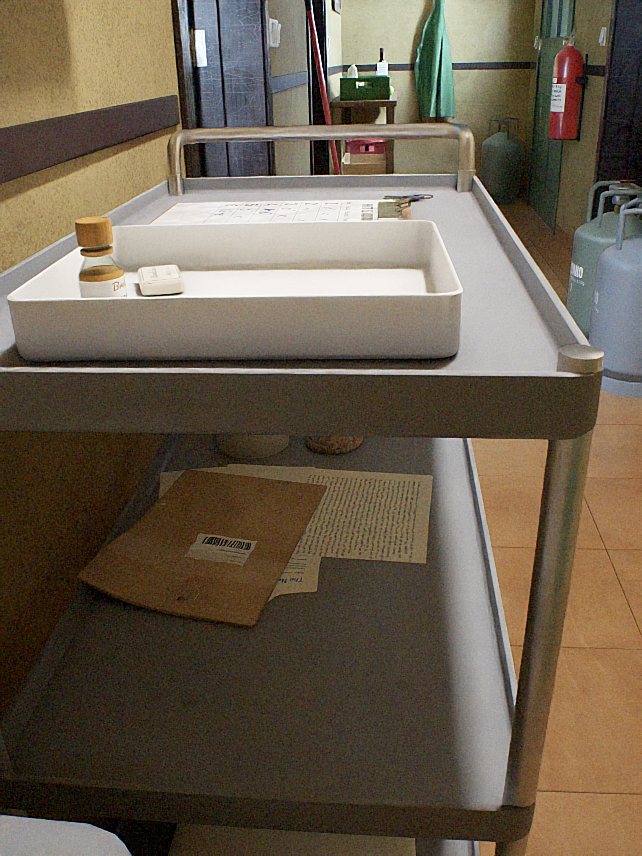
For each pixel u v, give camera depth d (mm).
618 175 3700
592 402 428
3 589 776
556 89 3967
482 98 5714
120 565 881
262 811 598
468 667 743
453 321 490
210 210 992
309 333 495
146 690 726
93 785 604
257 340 499
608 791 1185
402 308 485
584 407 426
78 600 826
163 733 679
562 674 1418
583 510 1922
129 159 1128
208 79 2291
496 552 1773
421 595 844
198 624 811
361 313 488
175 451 1169
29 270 700
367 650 769
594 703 1351
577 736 1286
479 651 762
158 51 1250
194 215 964
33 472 842
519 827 582
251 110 2320
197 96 2326
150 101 1194
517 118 5580
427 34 5531
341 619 812
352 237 701
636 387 2512
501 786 619
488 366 490
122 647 781
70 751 662
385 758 648
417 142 5897
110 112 1024
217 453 1159
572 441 438
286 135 1146
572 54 3872
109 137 1023
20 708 692
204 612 822
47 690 728
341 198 1073
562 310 520
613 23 3421
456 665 746
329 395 435
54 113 874
